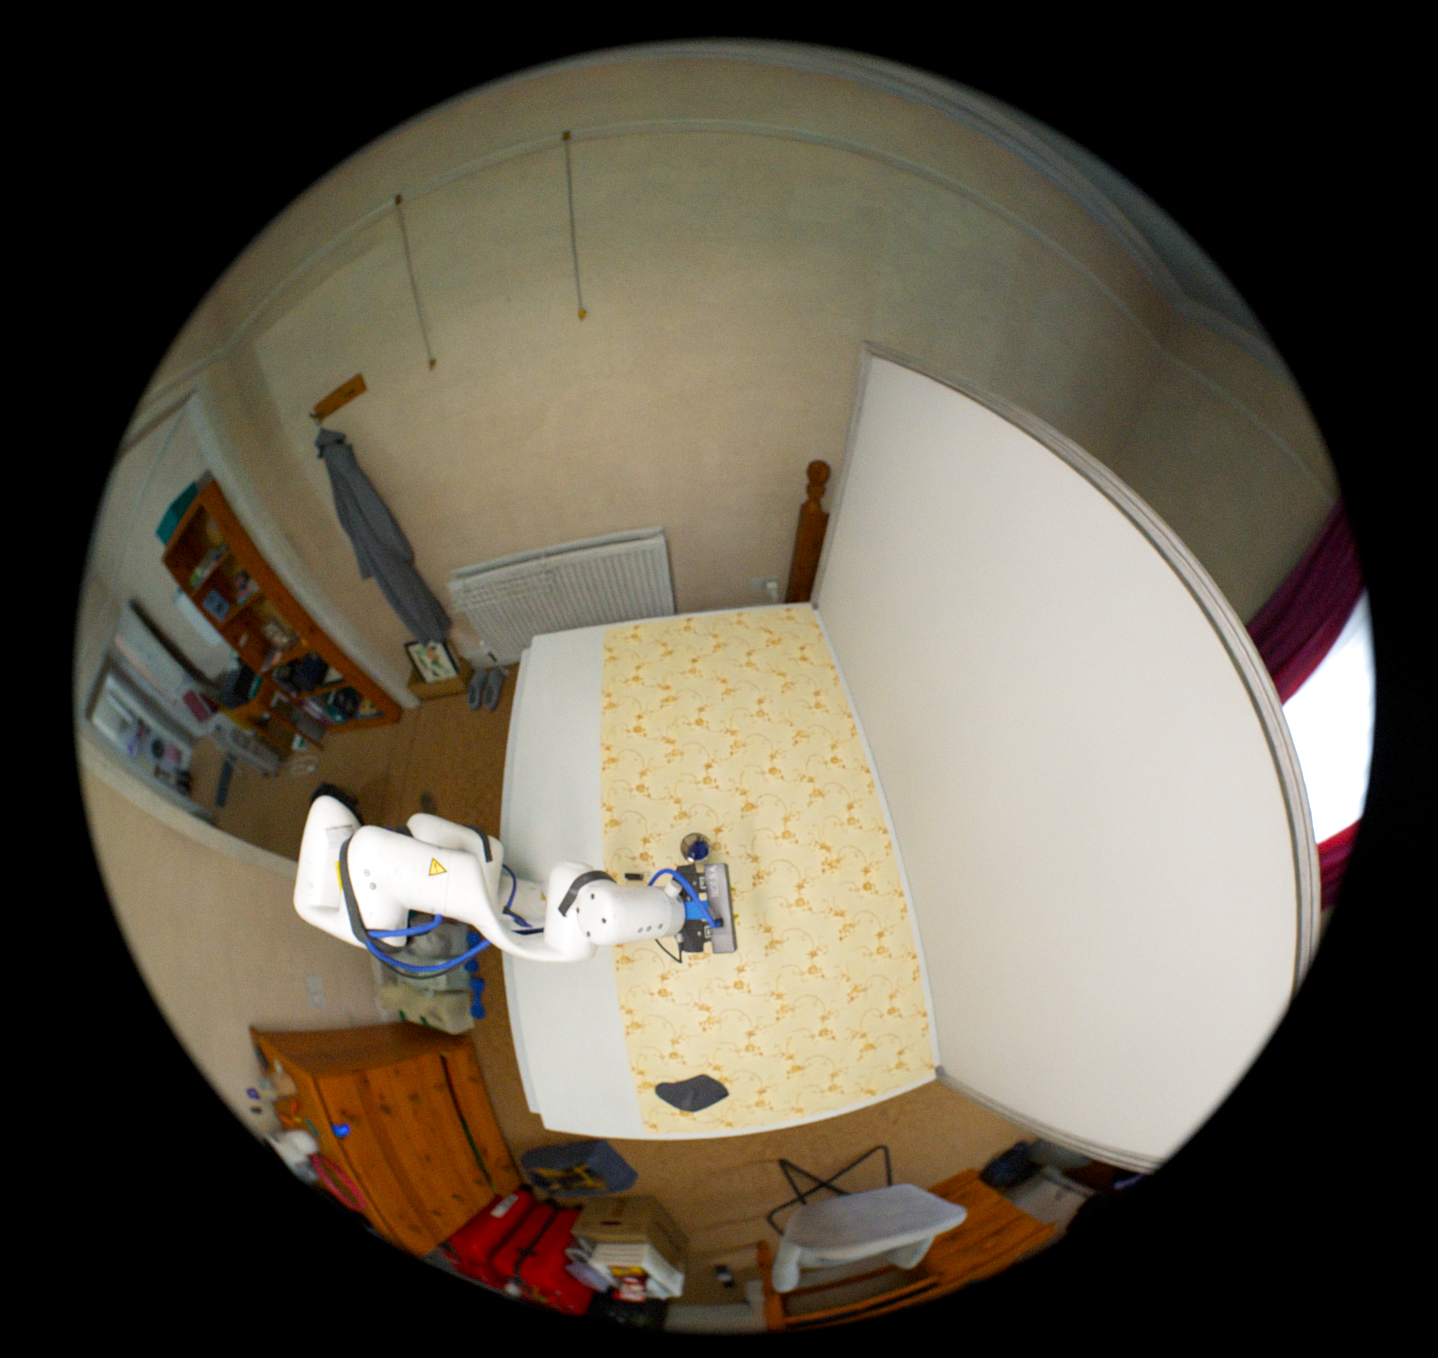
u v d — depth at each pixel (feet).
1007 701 1.471
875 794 2.894
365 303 1.058
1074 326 1.872
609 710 3.330
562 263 1.726
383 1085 1.060
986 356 2.788
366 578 3.645
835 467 4.404
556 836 2.699
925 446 1.673
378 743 5.452
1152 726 0.676
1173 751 0.579
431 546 4.081
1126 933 0.614
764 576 5.993
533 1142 1.962
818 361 3.111
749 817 2.816
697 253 1.917
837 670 3.588
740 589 6.161
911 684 2.370
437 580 4.586
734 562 5.644
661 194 1.240
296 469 2.096
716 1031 1.898
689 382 3.221
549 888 1.327
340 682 4.443
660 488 4.353
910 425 1.734
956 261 1.701
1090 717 0.974
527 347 2.427
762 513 4.941
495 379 2.606
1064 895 1.010
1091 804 0.947
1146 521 0.557
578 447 3.625
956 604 1.776
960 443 1.393
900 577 2.304
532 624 5.348
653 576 5.060
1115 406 2.777
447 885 0.956
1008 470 1.156
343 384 1.678
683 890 1.609
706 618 3.934
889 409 1.874
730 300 2.430
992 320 2.297
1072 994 0.762
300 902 0.596
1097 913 0.797
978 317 2.317
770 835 2.735
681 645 3.735
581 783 2.957
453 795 5.037
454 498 3.640
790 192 1.268
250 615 3.041
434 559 4.272
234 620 2.608
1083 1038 0.567
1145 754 0.703
